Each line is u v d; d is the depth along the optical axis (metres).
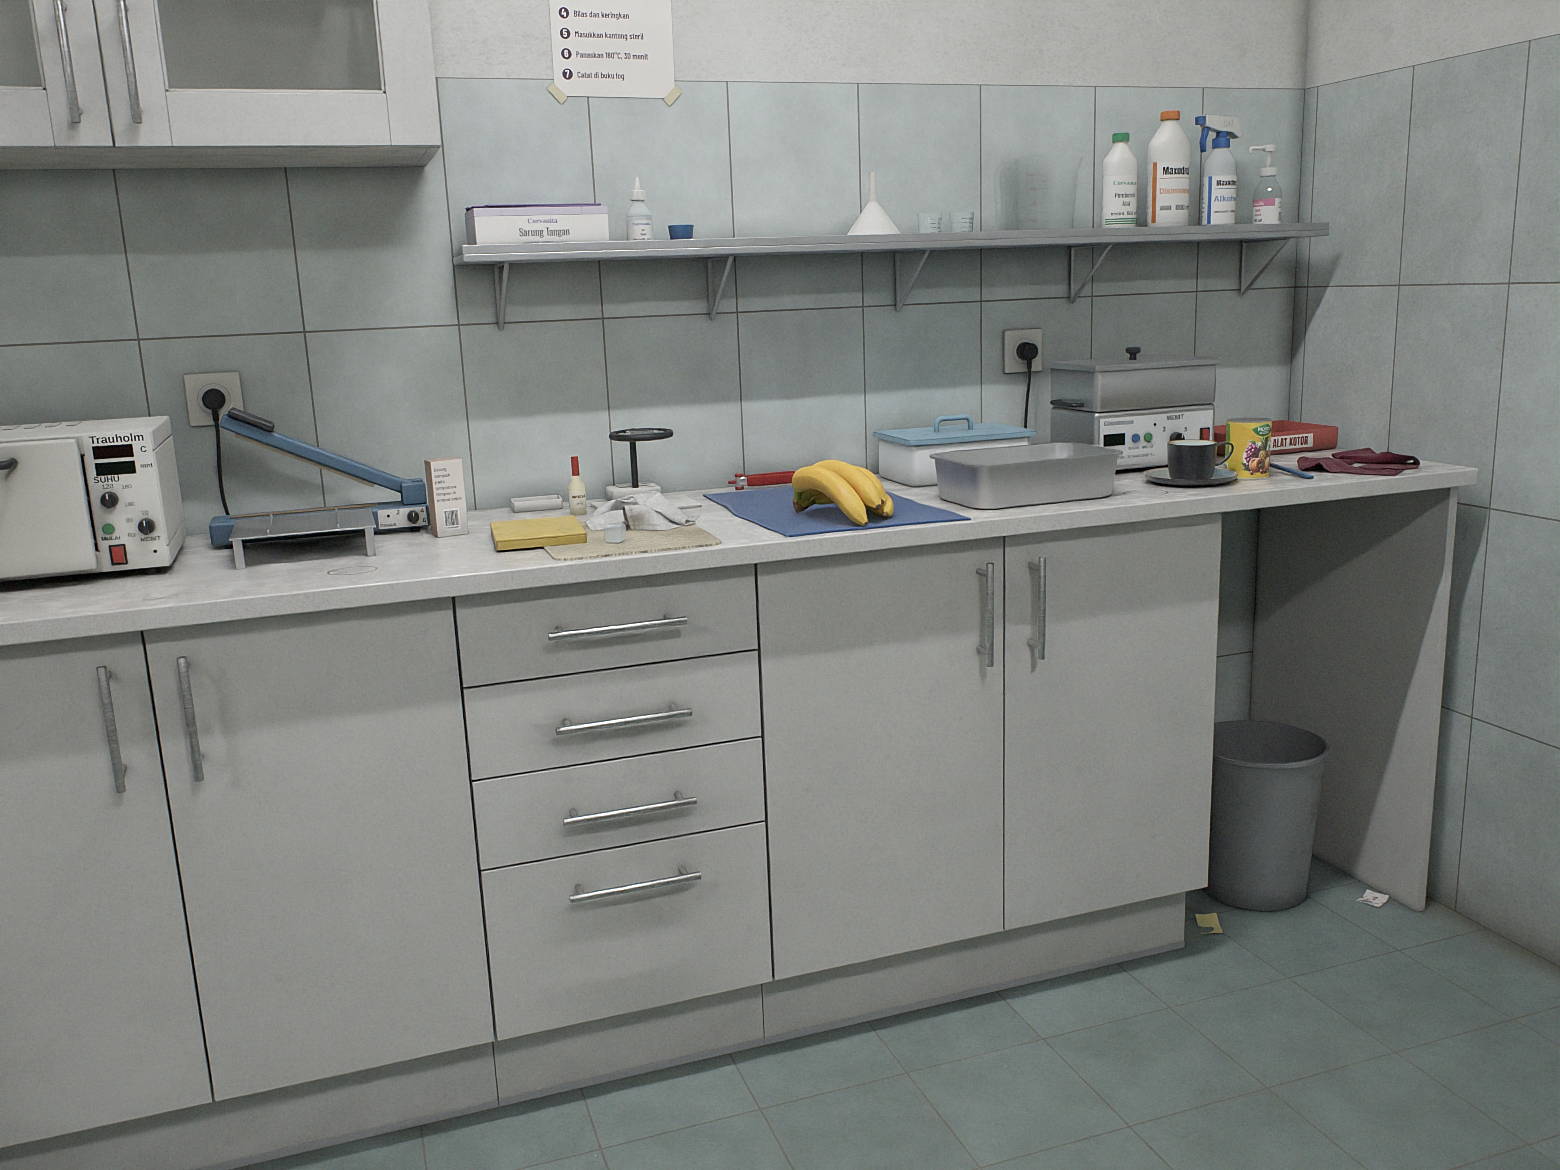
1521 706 2.347
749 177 2.338
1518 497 2.305
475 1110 2.036
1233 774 2.518
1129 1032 2.182
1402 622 2.501
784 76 2.323
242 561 1.853
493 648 1.835
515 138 2.194
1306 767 2.493
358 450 2.210
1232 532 2.846
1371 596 2.569
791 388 2.444
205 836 1.756
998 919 2.218
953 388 2.555
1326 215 2.665
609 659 1.895
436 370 2.226
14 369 2.018
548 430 2.310
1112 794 2.244
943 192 2.466
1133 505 2.094
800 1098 2.040
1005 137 2.486
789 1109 2.013
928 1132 1.946
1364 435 2.632
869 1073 2.097
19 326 2.009
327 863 1.818
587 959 1.979
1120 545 2.148
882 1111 2.000
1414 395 2.501
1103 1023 2.211
